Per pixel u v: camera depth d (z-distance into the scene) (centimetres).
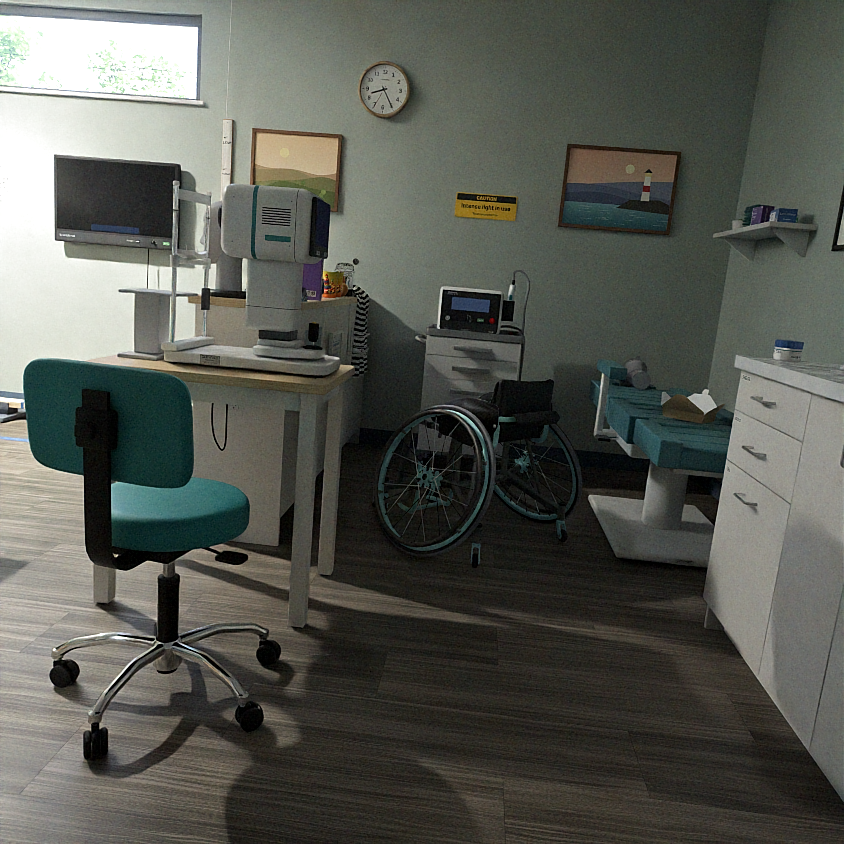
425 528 316.2
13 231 461.6
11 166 453.7
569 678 203.4
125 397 142.7
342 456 428.0
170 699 177.7
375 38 421.7
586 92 416.8
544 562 288.6
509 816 148.3
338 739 168.0
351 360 407.0
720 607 224.9
